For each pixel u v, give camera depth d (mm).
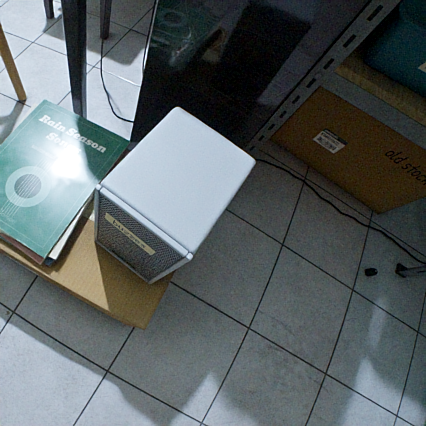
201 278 753
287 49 316
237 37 339
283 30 300
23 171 482
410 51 376
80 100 667
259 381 684
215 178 294
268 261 773
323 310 740
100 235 436
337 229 811
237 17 316
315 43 292
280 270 767
